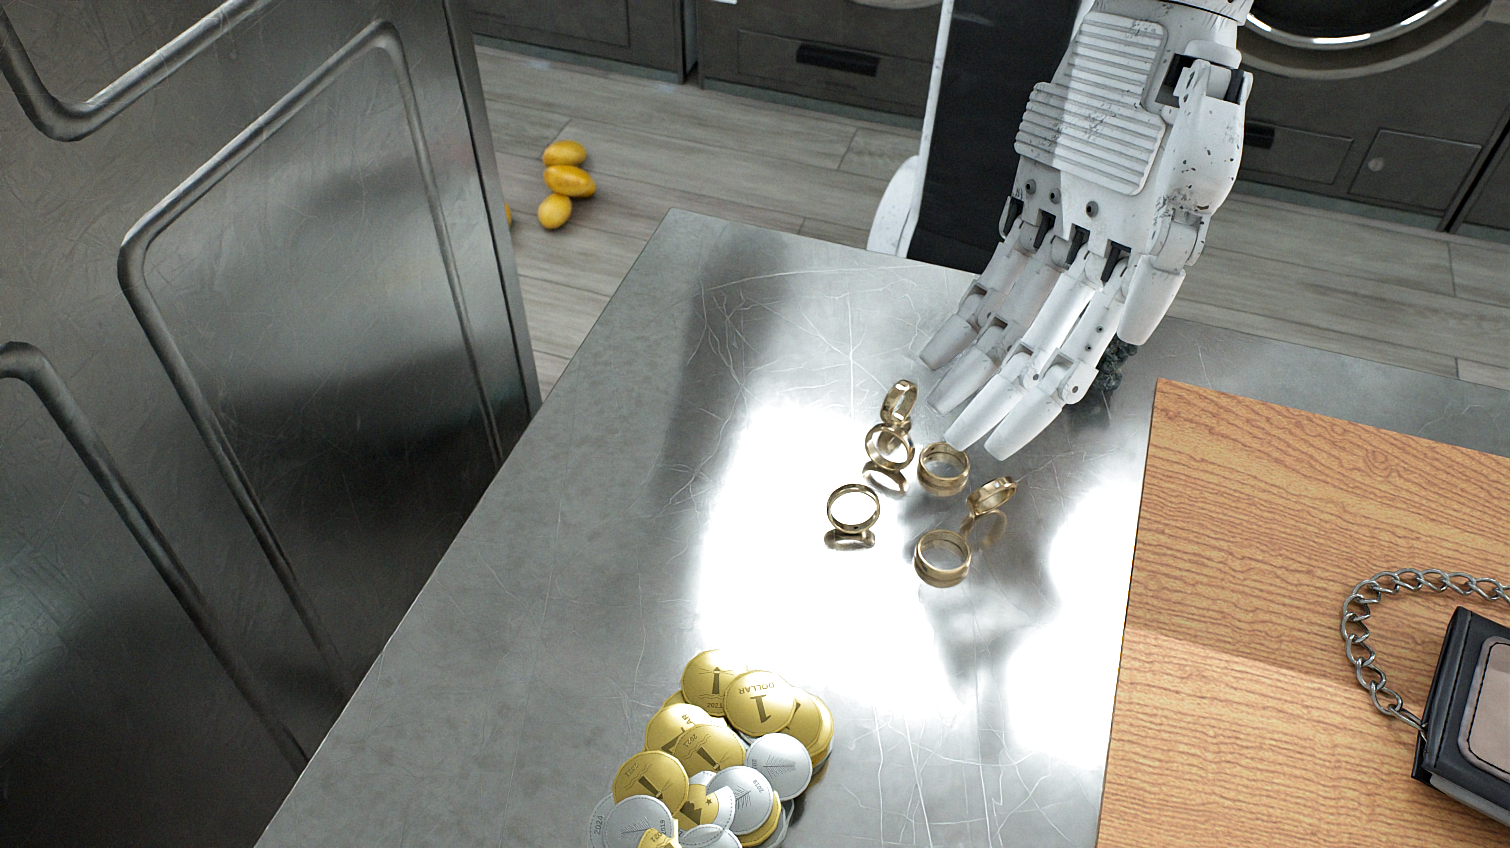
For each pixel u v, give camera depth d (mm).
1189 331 552
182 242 688
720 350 540
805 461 492
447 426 1081
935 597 444
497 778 391
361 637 1023
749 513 472
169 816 817
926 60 2319
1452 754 380
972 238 1110
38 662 661
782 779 376
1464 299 2076
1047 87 418
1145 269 345
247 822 918
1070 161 406
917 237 1135
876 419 510
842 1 2288
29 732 668
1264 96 2139
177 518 746
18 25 548
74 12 576
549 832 378
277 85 734
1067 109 408
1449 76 2003
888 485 483
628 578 449
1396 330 2015
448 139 953
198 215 695
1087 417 512
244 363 772
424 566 1108
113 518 690
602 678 418
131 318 664
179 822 831
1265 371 534
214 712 838
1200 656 424
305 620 924
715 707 394
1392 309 2055
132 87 619
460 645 427
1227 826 379
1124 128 384
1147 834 376
